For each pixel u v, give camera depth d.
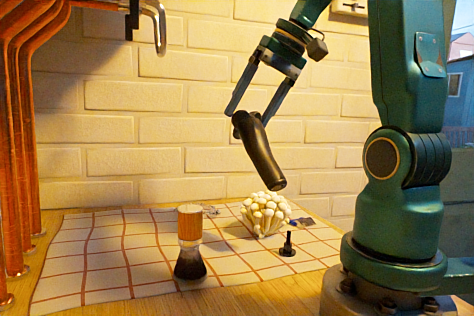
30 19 0.432
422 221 0.349
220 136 0.873
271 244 0.634
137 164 0.815
